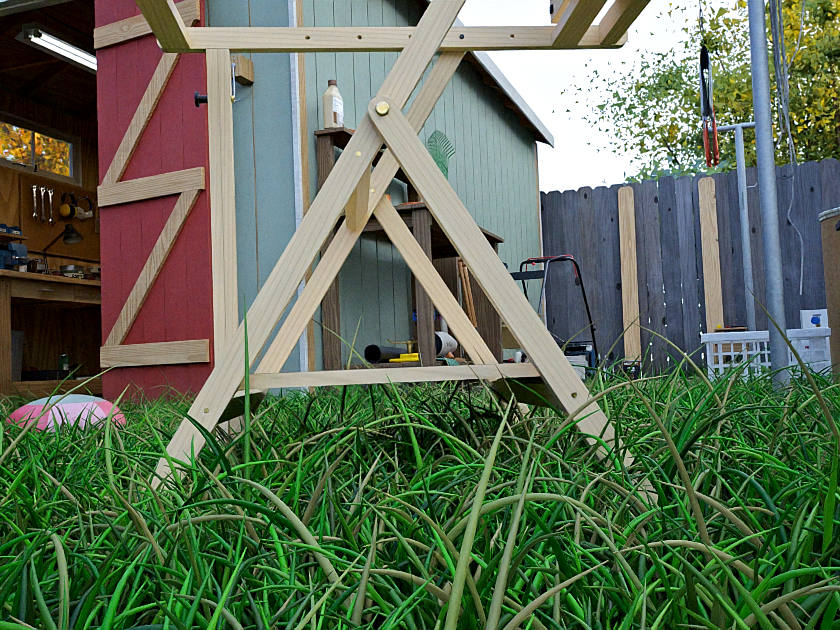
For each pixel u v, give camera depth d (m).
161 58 3.544
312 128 3.608
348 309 3.833
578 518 0.601
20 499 0.872
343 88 3.937
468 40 1.491
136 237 3.597
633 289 7.585
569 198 7.958
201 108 3.453
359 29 1.476
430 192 1.017
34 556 0.575
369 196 1.477
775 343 2.508
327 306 3.542
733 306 7.413
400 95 1.043
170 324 3.486
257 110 3.539
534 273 6.006
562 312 7.928
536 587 0.518
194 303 3.429
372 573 0.460
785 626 0.407
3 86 6.243
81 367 6.605
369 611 0.508
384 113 1.015
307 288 1.456
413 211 3.429
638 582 0.493
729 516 0.609
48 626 0.415
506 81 6.310
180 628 0.331
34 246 6.211
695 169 10.058
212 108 1.445
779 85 2.556
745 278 5.549
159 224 3.538
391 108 1.020
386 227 1.496
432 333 3.381
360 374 1.040
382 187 1.480
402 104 1.043
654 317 7.639
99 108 3.734
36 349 6.196
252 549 0.673
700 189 7.531
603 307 7.798
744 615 0.414
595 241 7.856
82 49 4.985
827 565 0.551
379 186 1.480
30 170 6.290
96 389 5.935
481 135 6.195
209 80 1.448
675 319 7.575
